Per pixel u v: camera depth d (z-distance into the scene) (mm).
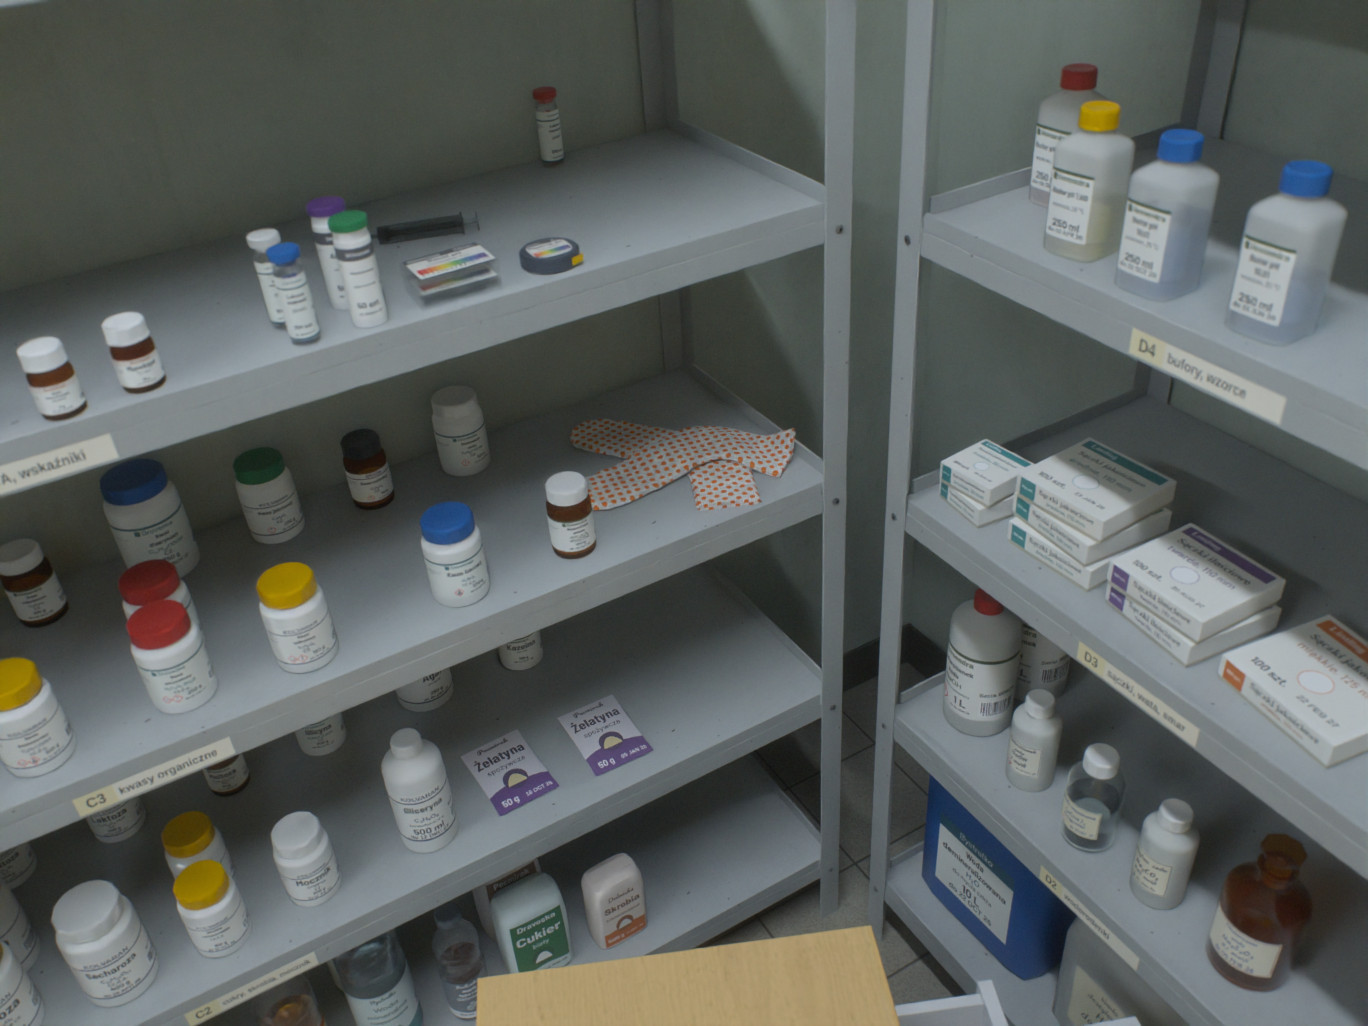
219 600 1376
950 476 1399
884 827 1752
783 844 1915
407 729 1444
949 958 1718
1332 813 1005
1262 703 1111
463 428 1517
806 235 1263
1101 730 1594
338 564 1418
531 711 1698
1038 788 1509
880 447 2092
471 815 1547
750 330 1816
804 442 1990
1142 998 1436
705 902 1834
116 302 1212
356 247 1075
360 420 1554
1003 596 1310
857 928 1272
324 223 1108
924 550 2247
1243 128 1369
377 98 1371
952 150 1810
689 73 1558
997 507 1382
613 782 1577
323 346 1050
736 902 1830
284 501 1438
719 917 1796
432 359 1108
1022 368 1836
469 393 1526
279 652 1247
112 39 1210
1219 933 1269
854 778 2186
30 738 1136
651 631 1823
